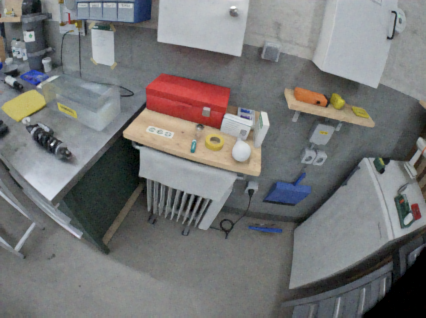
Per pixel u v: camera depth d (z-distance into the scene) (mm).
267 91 736
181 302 548
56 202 392
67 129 632
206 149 579
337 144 670
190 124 692
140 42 871
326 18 493
